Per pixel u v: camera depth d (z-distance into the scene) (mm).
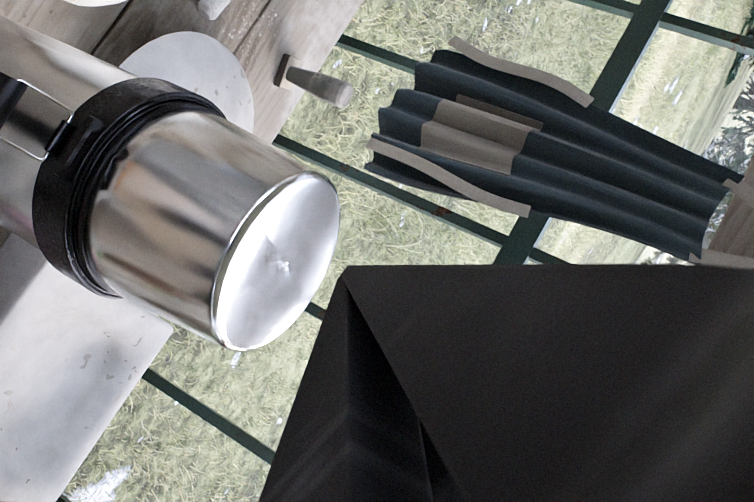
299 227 317
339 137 2621
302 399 70
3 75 293
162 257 293
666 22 902
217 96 603
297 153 977
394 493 56
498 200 643
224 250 282
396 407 68
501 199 643
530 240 845
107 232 303
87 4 495
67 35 523
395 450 61
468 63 712
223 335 302
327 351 73
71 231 312
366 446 58
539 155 666
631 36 906
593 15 4681
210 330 299
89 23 535
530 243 844
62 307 581
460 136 682
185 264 288
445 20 2958
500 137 675
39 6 495
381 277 75
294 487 58
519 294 50
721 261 587
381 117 719
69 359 637
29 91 331
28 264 535
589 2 946
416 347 58
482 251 4702
